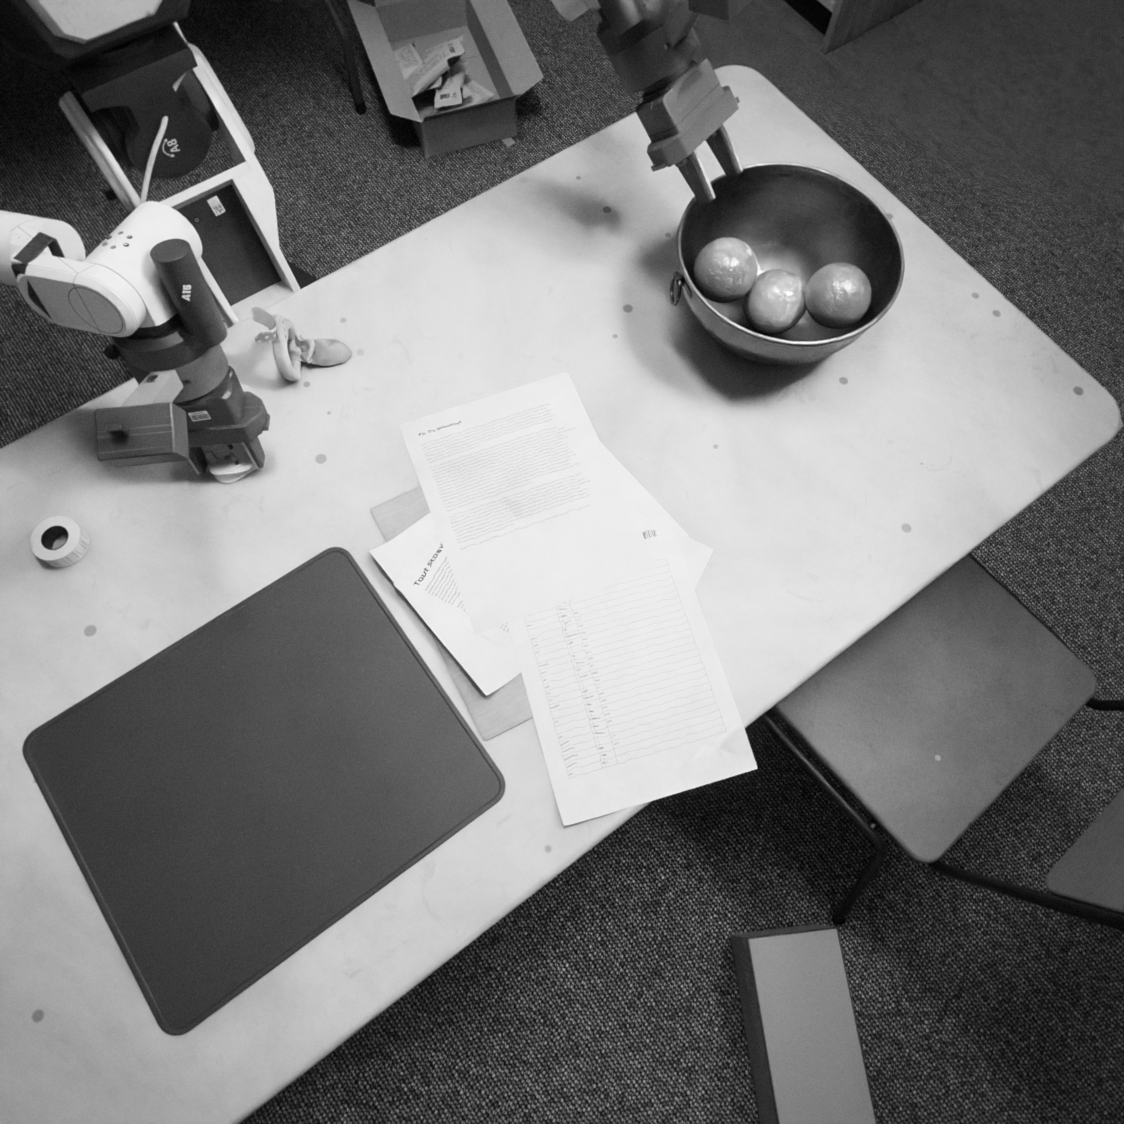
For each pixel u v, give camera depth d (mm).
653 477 1014
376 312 1090
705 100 924
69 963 807
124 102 970
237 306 1184
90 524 972
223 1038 788
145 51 956
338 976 810
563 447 1022
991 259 2089
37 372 1894
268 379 1049
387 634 933
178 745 883
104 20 860
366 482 1001
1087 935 1528
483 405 1043
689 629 945
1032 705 1222
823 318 1007
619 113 2231
